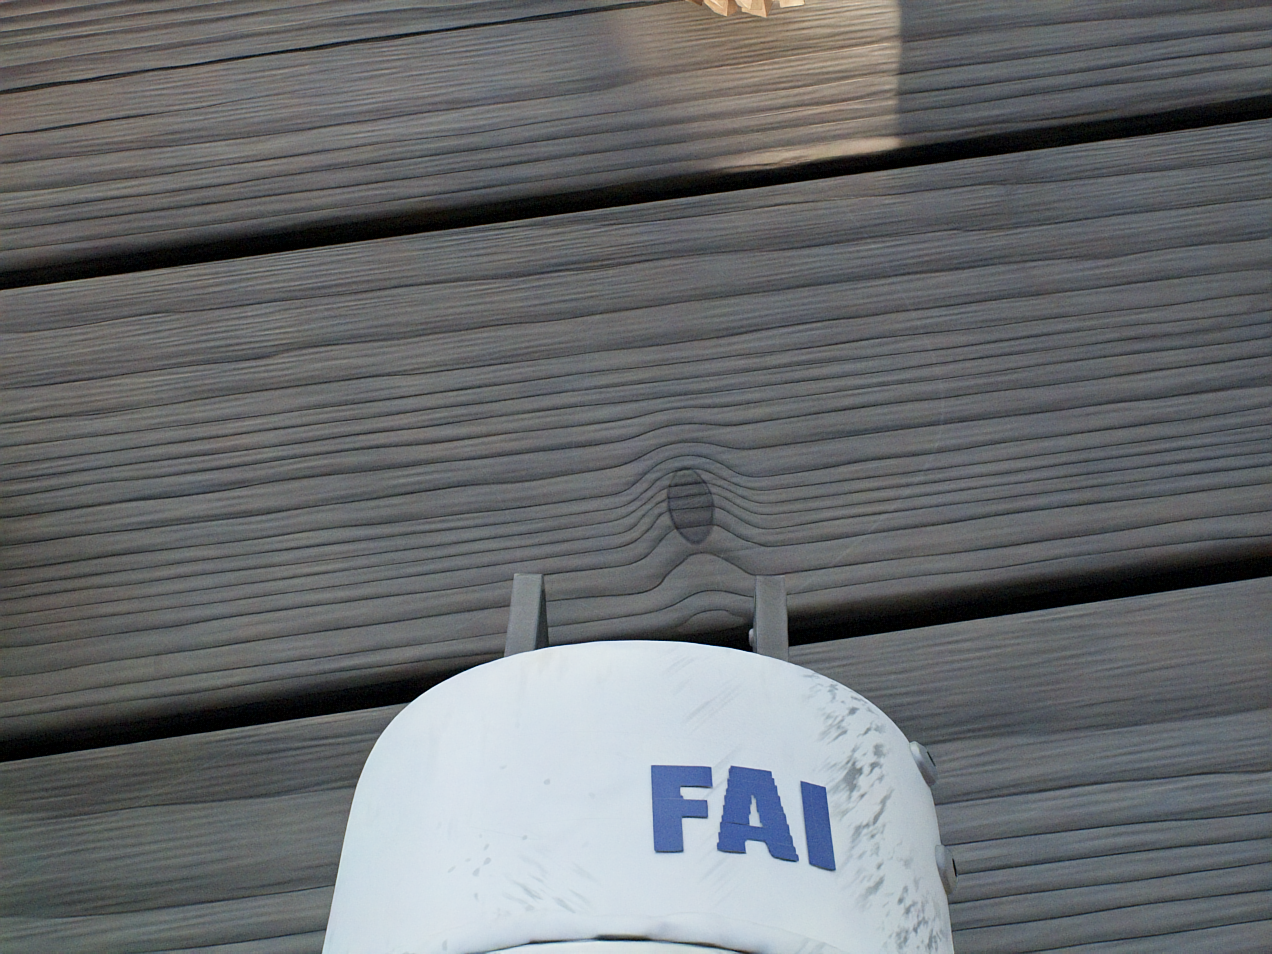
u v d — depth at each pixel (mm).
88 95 519
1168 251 476
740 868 196
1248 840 393
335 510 445
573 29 526
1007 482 442
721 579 431
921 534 435
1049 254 477
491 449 452
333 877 396
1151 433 447
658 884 193
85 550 441
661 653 222
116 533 444
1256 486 439
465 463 450
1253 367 456
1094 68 511
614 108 510
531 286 478
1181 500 437
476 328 472
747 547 435
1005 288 472
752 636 257
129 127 513
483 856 200
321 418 459
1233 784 400
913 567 431
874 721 224
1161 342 461
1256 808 397
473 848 202
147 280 484
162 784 409
